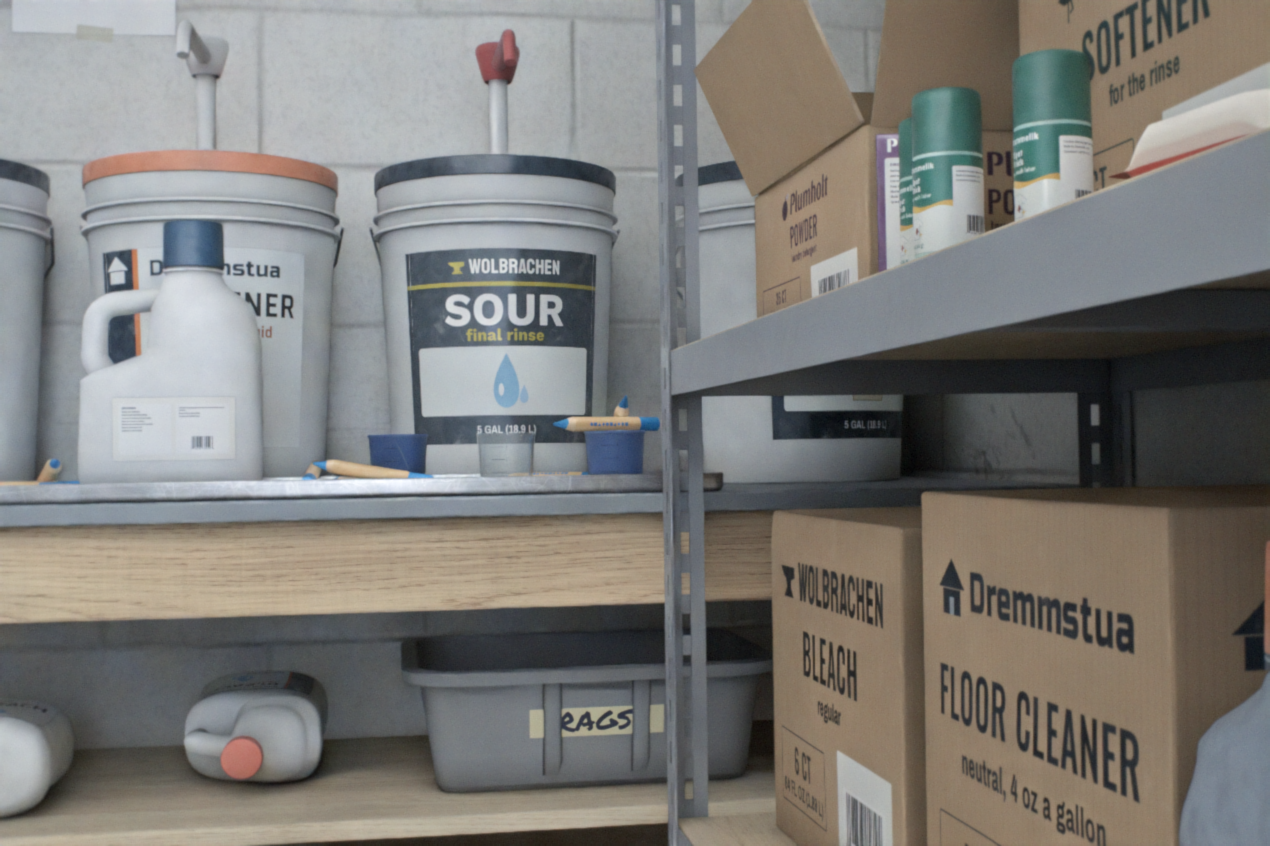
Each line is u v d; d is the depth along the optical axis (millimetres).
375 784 1575
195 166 1584
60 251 1861
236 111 1899
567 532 1420
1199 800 598
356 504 1360
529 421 1654
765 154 1233
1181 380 1314
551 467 1668
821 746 1187
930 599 973
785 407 1683
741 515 1447
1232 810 568
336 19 1922
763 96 1176
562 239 1668
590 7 1975
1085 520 761
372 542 1391
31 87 1860
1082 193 731
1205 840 588
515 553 1412
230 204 1598
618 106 1978
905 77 1013
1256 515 688
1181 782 678
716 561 1442
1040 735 812
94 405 1409
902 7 993
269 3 1909
